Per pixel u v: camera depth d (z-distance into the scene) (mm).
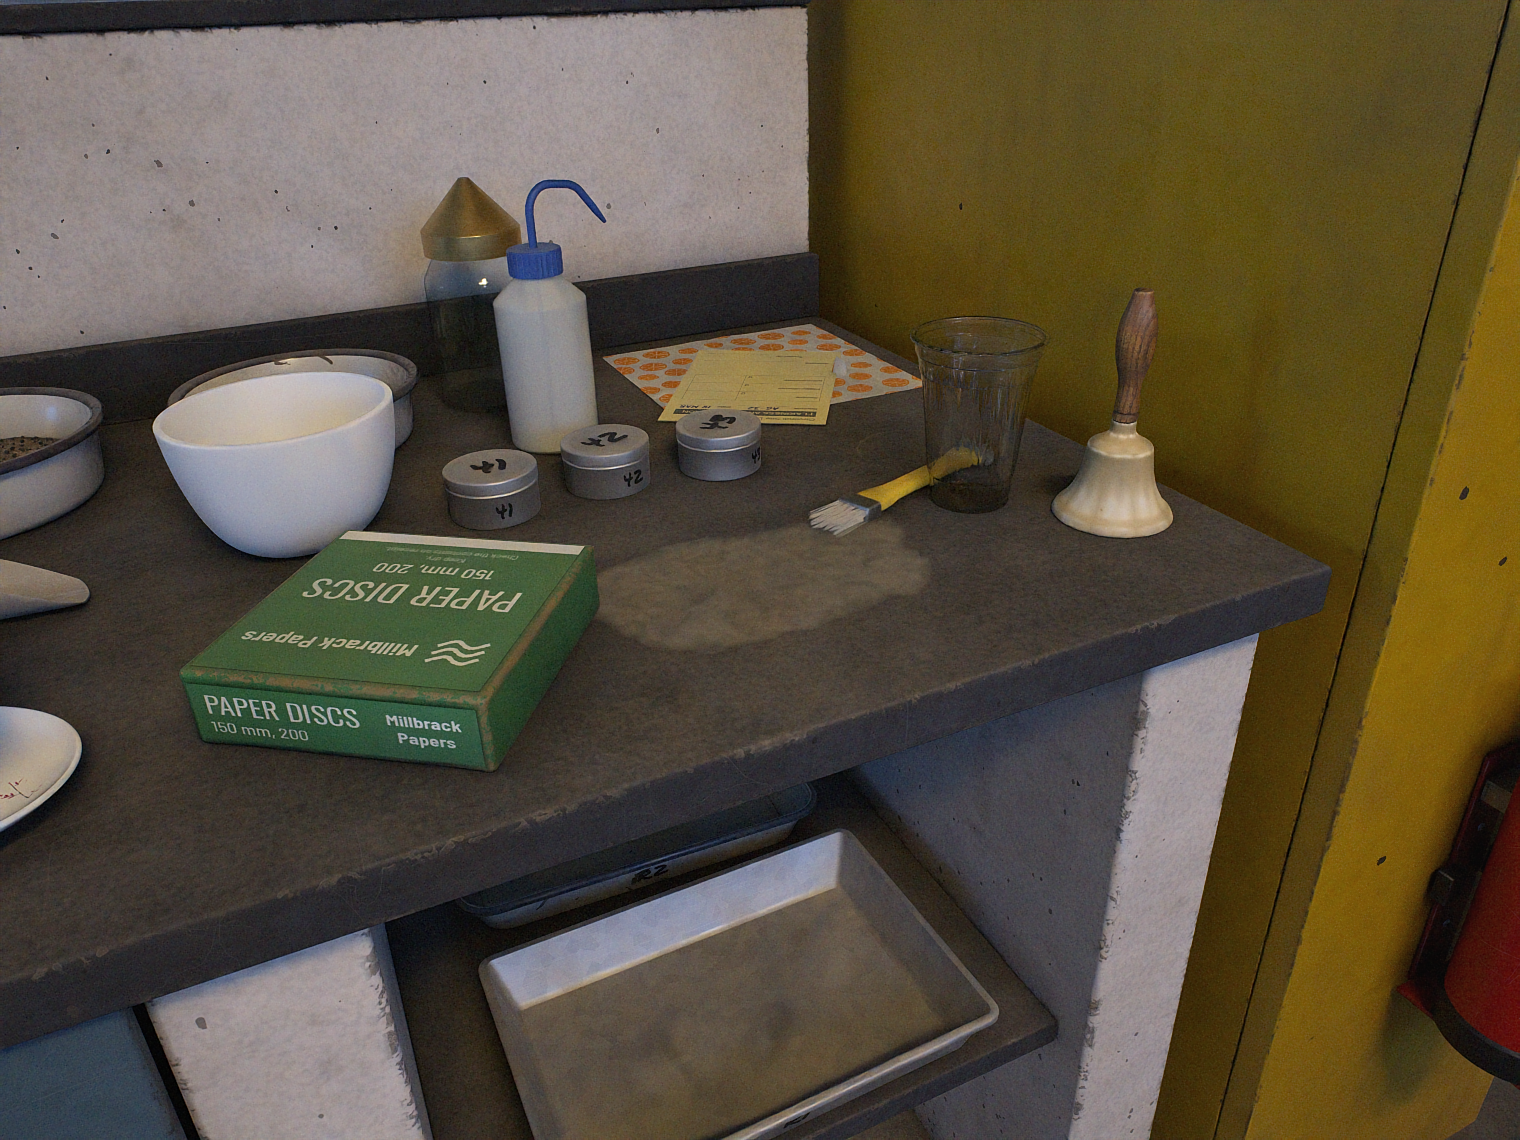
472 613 583
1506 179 598
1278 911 875
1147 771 758
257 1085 541
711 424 857
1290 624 800
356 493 726
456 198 940
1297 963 874
